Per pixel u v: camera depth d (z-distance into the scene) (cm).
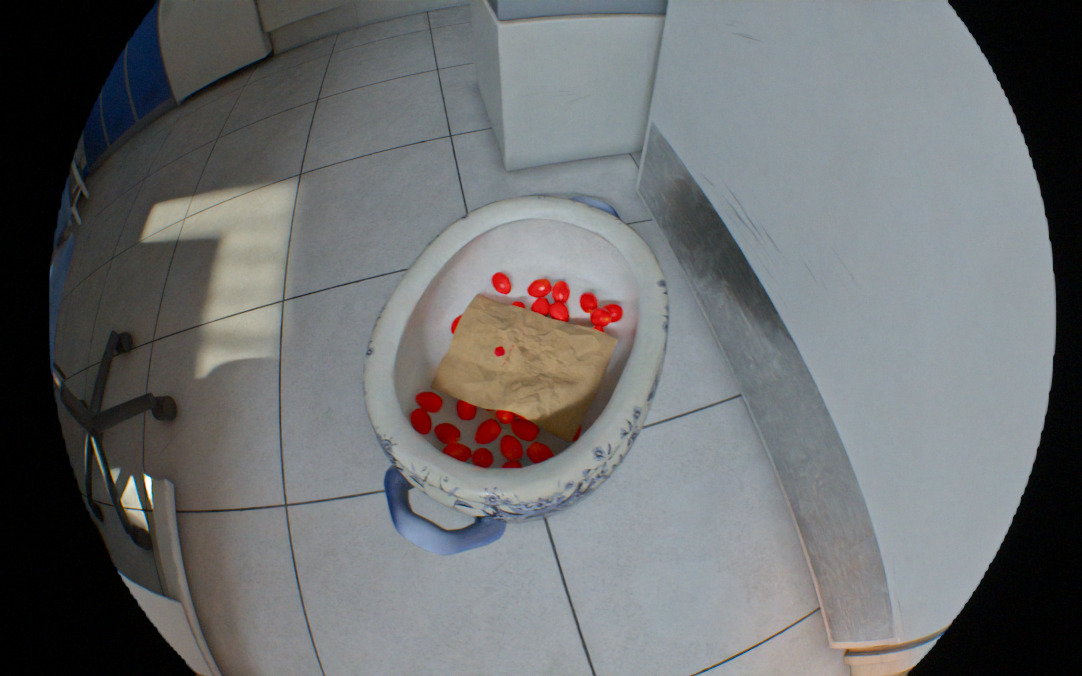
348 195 96.5
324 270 84.8
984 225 22.2
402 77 126.9
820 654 46.3
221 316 78.3
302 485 61.9
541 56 77.7
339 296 81.4
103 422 51.2
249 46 133.9
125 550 44.7
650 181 87.9
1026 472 14.2
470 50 136.6
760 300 61.0
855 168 37.3
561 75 82.4
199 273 84.4
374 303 80.7
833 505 49.2
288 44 150.5
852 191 38.7
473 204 94.5
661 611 53.9
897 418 37.2
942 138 24.5
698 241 75.2
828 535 50.2
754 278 61.3
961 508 25.7
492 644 51.1
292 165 103.8
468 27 149.1
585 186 98.1
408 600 53.9
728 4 46.8
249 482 61.0
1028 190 14.1
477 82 119.6
